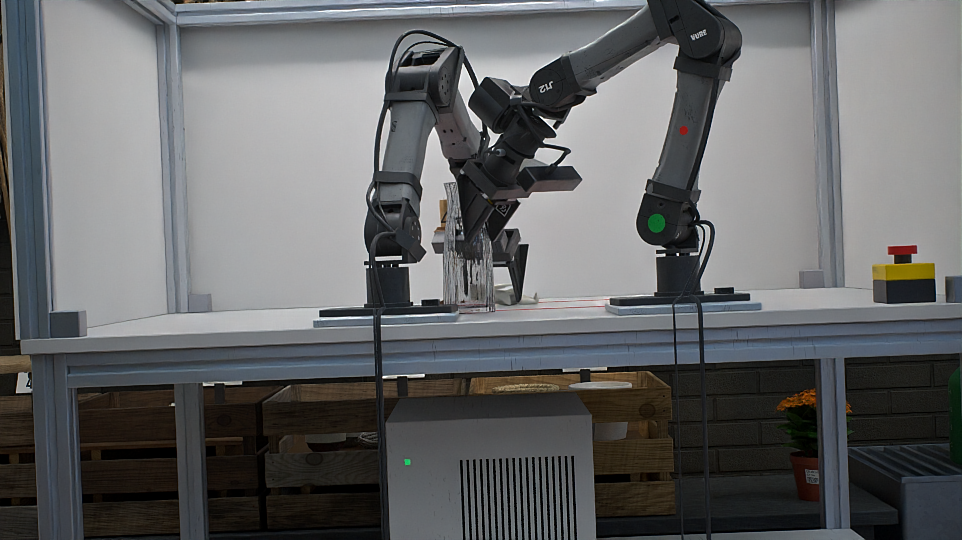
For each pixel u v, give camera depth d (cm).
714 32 187.5
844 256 271.1
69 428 186.9
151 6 252.4
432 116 207.2
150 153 263.4
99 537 288.7
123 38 246.5
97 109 227.8
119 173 240.1
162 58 271.8
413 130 203.1
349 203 276.1
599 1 271.4
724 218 275.8
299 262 276.3
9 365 241.6
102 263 227.2
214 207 276.2
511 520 211.8
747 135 275.6
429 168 275.9
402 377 326.0
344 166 276.0
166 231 272.3
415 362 186.3
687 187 191.0
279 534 284.7
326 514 287.5
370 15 271.6
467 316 203.9
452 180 275.9
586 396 287.2
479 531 211.8
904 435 334.2
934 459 310.2
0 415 287.3
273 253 276.3
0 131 254.7
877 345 186.0
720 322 185.1
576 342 186.2
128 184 246.0
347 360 187.4
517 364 186.3
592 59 198.8
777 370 334.1
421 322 186.5
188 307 272.7
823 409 270.5
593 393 287.1
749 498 304.2
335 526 287.6
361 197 276.0
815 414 298.8
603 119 275.7
